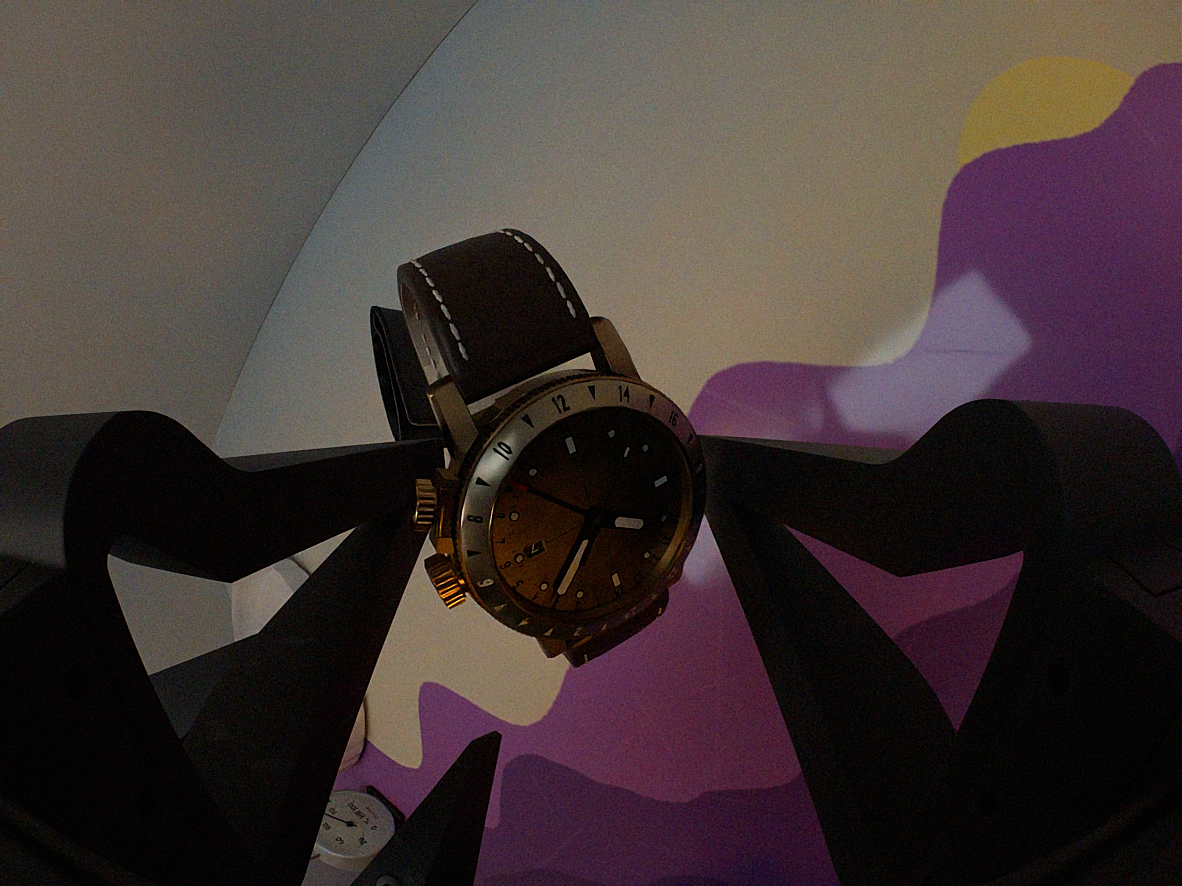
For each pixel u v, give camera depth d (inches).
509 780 15.37
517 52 13.75
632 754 12.89
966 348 8.49
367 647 2.62
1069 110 6.39
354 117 16.56
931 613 9.04
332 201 19.11
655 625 12.39
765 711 10.97
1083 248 6.85
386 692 18.52
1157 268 5.90
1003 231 7.78
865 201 9.26
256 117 14.04
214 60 11.18
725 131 10.70
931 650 9.02
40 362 14.72
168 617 23.43
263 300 21.50
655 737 12.50
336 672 2.28
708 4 10.45
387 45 14.57
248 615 24.18
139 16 8.10
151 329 18.25
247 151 14.96
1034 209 7.33
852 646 2.38
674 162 11.43
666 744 12.34
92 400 18.44
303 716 2.04
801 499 2.35
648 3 11.32
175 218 15.10
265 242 18.97
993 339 8.17
